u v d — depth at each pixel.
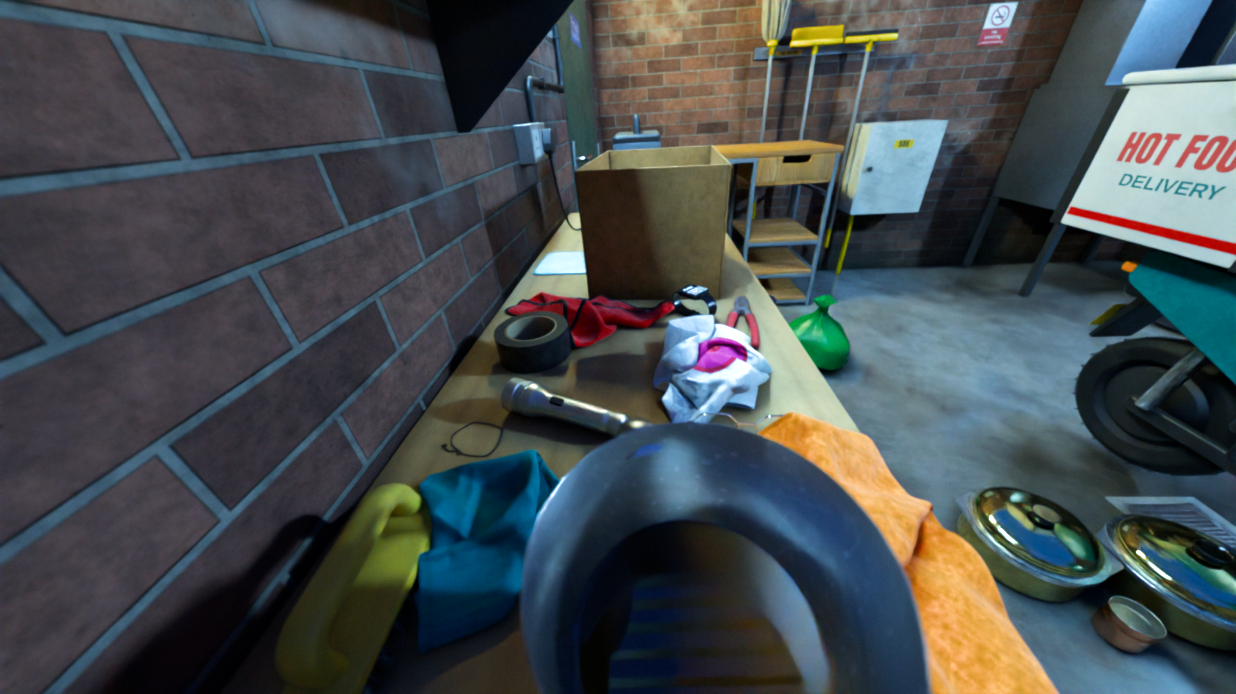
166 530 0.240
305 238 0.342
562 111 1.427
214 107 0.272
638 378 0.549
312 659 0.220
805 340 1.889
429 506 0.333
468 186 0.659
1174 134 1.029
